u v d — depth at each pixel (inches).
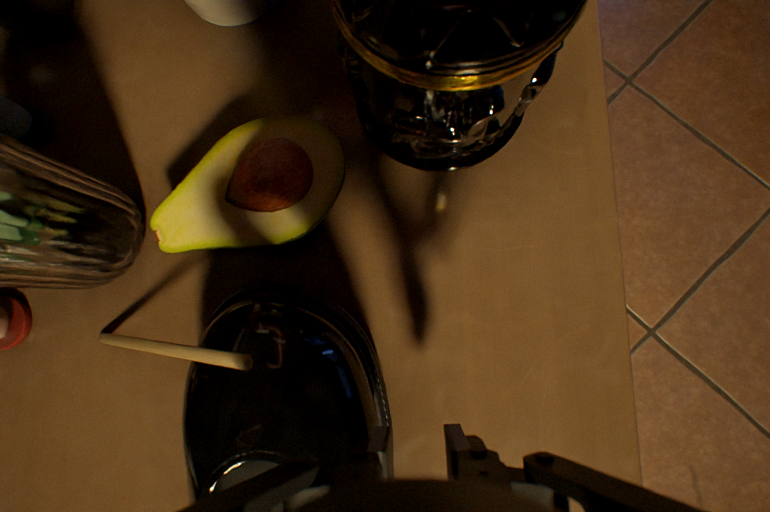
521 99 7.64
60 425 9.46
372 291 9.16
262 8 10.17
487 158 9.26
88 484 9.20
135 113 10.37
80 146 10.40
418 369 8.83
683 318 39.64
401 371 8.86
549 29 5.32
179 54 10.47
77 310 9.80
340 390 7.18
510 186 9.17
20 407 9.61
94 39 10.79
